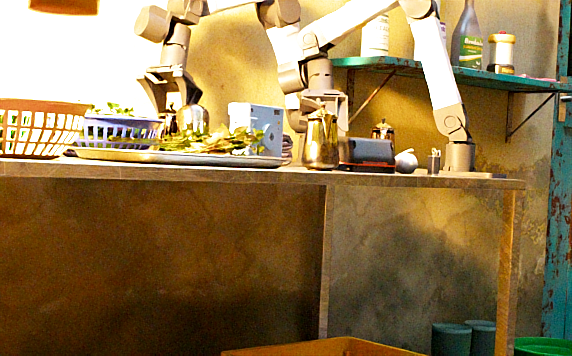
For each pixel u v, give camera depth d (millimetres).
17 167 1276
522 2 3014
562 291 3288
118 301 2112
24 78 1941
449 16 2789
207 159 1549
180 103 2192
